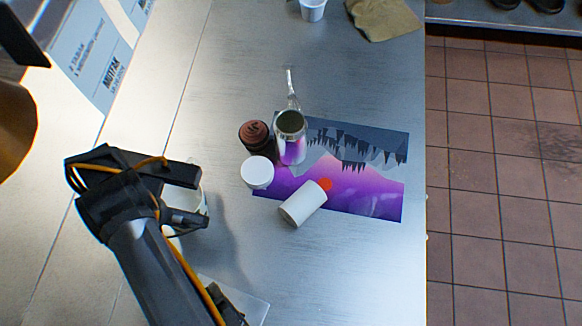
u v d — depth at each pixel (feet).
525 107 6.821
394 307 2.514
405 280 2.587
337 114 3.163
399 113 3.160
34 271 2.641
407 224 2.754
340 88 3.275
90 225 1.492
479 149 6.470
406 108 3.180
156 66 3.401
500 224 5.911
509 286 5.511
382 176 2.915
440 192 6.145
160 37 3.548
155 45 3.507
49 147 3.061
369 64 3.383
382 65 3.376
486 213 5.986
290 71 3.360
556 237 5.809
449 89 7.007
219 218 2.790
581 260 5.657
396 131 3.083
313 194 2.672
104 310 2.527
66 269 2.645
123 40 1.357
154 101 3.240
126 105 3.226
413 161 2.970
